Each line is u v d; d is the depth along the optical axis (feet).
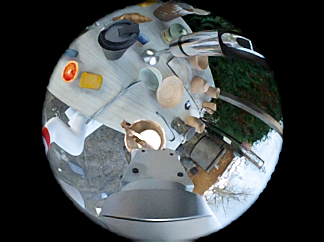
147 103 1.245
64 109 1.718
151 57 0.826
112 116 1.025
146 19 0.469
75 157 2.630
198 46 0.322
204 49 0.317
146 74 0.932
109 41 0.266
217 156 3.608
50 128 0.231
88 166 3.327
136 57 0.830
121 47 0.356
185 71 1.272
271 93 0.707
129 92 1.017
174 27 0.575
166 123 1.642
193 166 8.937
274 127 0.724
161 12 0.400
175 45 0.429
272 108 0.947
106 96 0.866
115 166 4.555
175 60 1.075
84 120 0.888
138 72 0.950
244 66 1.078
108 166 4.226
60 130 0.380
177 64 1.128
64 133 0.425
